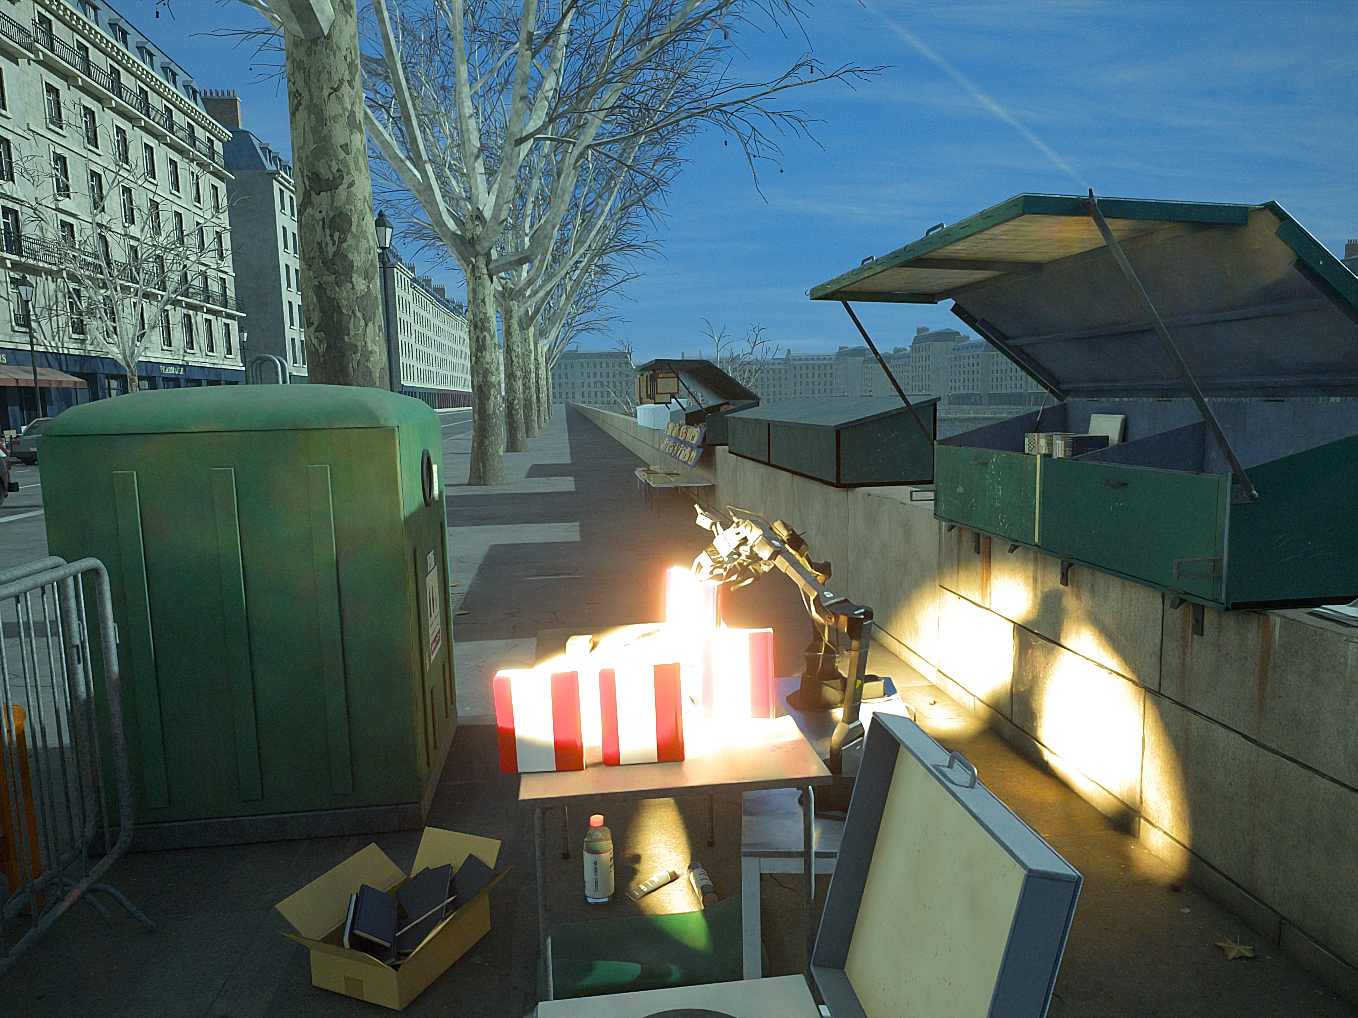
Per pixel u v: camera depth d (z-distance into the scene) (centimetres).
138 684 308.2
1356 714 221.5
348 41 611.3
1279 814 247.2
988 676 417.9
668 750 187.9
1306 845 238.4
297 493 308.4
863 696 280.4
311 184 612.8
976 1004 84.0
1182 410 361.6
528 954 253.2
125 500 300.5
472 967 248.0
